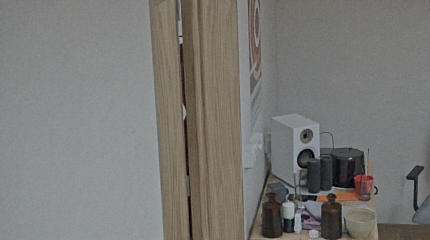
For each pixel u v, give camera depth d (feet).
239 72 11.257
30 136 3.914
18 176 3.780
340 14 16.635
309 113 17.331
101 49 5.007
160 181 6.599
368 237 11.976
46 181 4.125
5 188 3.641
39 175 4.032
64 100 4.370
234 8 10.879
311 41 16.869
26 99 3.862
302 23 16.780
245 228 12.070
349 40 16.771
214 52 11.090
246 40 11.987
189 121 11.426
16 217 3.764
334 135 17.411
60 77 4.307
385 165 17.475
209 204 11.765
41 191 4.061
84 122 4.699
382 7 16.495
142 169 6.022
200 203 11.734
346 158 13.904
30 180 3.920
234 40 11.008
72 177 4.508
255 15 13.077
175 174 11.491
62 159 4.349
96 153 4.927
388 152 17.382
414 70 16.797
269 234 11.994
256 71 13.286
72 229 4.519
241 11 11.410
